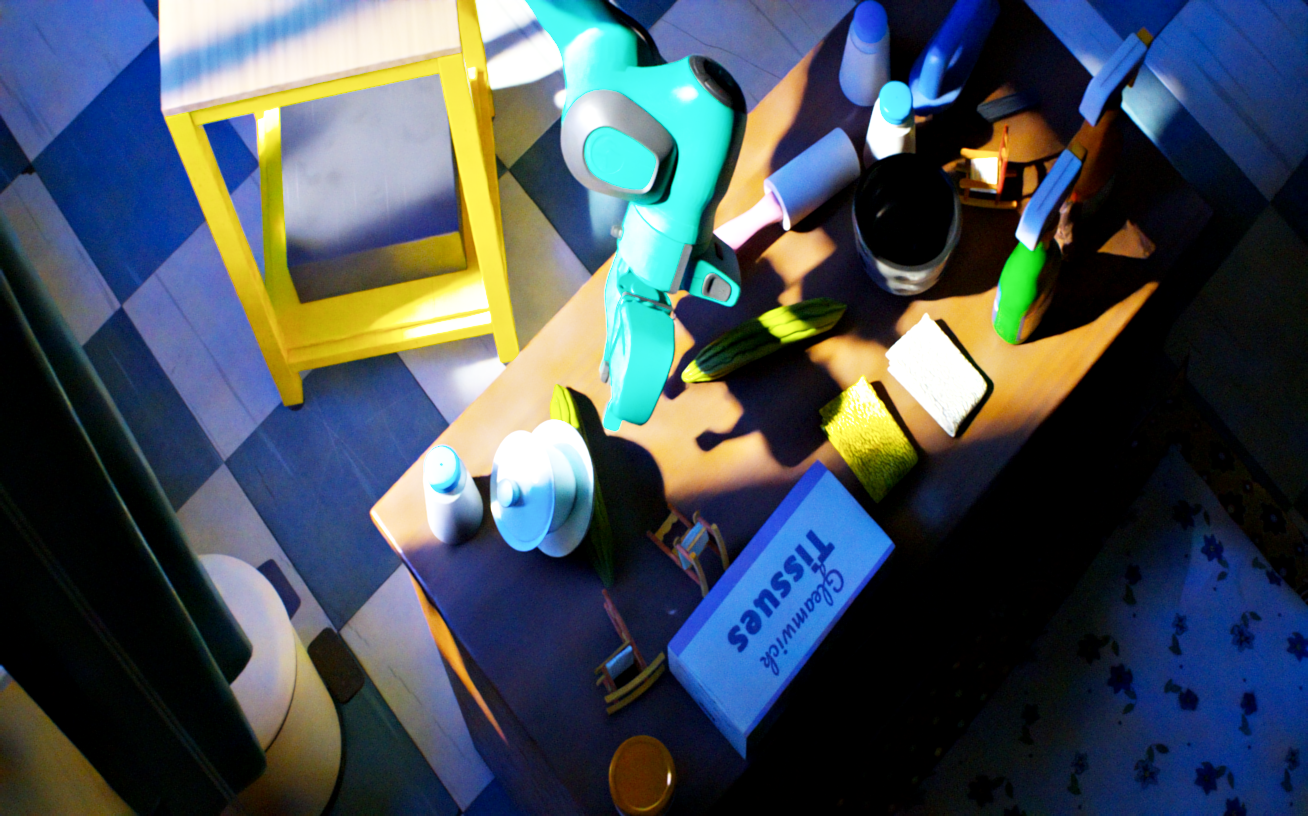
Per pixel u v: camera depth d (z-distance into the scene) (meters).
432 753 2.738
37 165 3.085
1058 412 2.090
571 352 2.109
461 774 2.727
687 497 2.049
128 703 1.481
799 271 2.131
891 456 2.041
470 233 2.841
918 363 2.075
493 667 1.994
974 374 2.067
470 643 2.004
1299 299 2.925
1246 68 3.065
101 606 1.375
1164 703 2.166
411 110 2.797
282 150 2.784
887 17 2.236
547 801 2.304
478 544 2.039
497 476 1.999
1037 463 2.172
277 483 2.883
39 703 1.470
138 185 3.063
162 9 2.284
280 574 2.456
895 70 2.212
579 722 1.972
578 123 1.808
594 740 1.965
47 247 3.033
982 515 2.098
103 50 3.153
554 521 1.965
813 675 1.980
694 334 2.111
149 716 1.522
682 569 2.023
